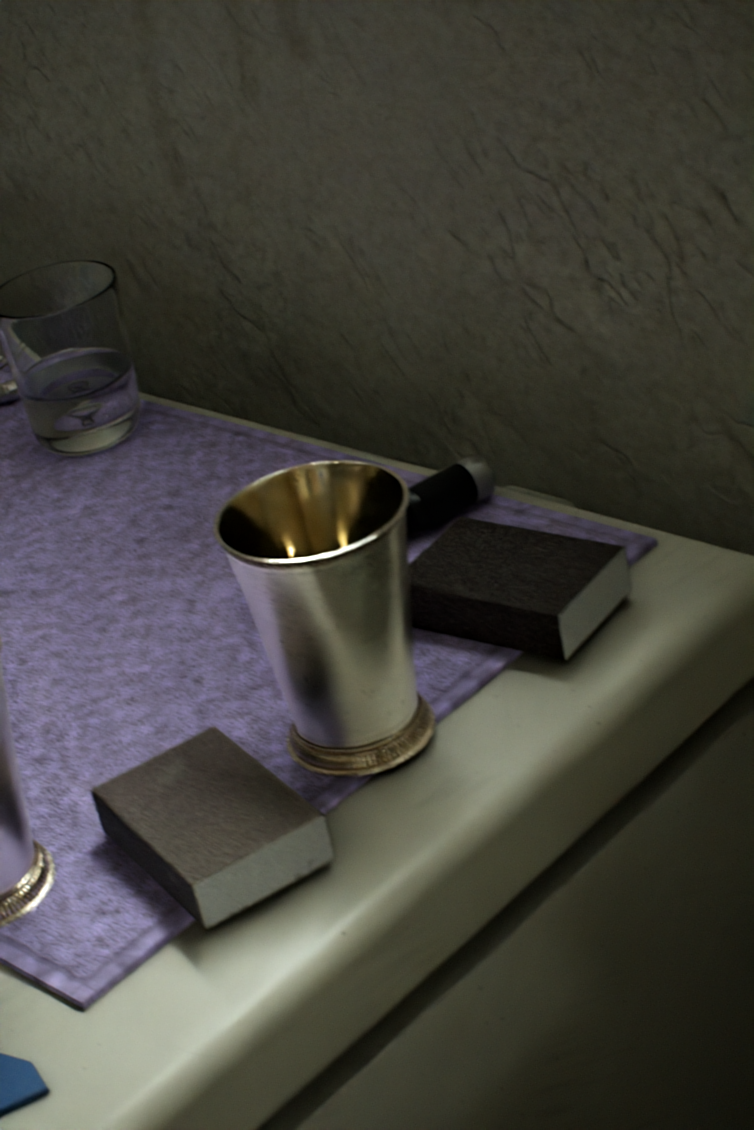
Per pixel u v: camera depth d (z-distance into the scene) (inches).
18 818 38.85
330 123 53.47
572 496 54.45
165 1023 36.31
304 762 41.54
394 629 39.98
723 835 45.91
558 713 41.85
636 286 49.44
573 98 47.82
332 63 52.34
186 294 60.89
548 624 42.71
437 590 44.01
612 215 48.83
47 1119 34.79
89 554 50.07
